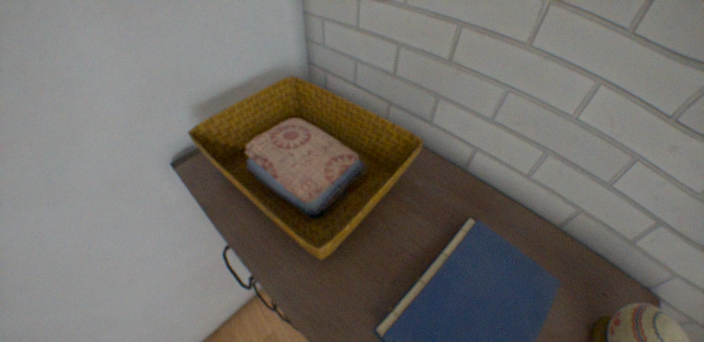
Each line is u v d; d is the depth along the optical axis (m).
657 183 0.266
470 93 0.412
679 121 0.216
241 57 0.518
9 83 0.228
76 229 0.400
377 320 0.318
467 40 0.364
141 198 0.500
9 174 0.265
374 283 0.351
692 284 0.276
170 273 0.678
